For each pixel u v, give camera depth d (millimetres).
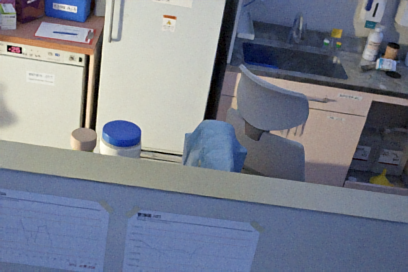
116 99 3382
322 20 3855
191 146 2007
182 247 1354
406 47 3933
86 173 1269
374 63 3833
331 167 3781
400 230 1333
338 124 3617
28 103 3466
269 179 1370
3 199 1281
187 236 1338
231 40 3346
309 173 3804
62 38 3304
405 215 1340
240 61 3497
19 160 1267
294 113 2322
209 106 4179
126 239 1341
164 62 3264
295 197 1326
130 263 1379
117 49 3223
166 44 3210
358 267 1391
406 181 4052
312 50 3858
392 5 3805
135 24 3150
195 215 1307
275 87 2265
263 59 3848
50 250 1357
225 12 3823
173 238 1340
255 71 3424
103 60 3256
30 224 1317
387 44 3743
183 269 1390
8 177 1252
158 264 1381
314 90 3494
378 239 1346
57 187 1266
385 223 1322
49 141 3602
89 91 3441
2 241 1342
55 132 3569
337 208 1318
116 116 3439
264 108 2357
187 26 3157
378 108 4178
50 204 1288
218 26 3158
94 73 3483
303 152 2369
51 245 1349
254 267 1389
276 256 1371
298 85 3477
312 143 3686
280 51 3821
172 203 1290
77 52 3270
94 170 1283
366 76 3636
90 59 3337
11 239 1339
